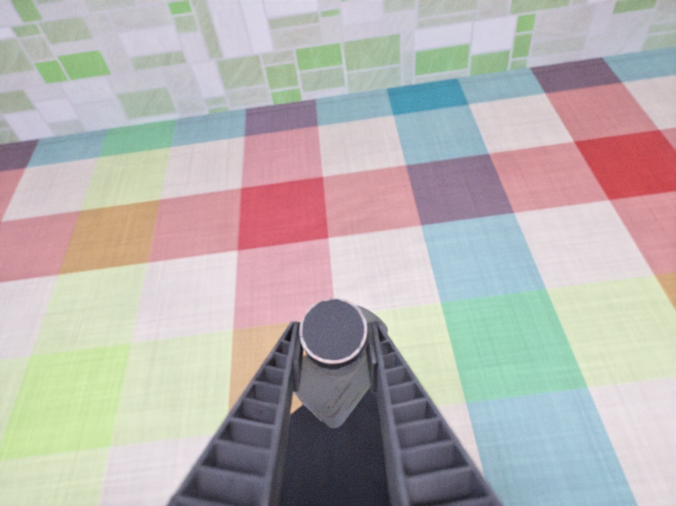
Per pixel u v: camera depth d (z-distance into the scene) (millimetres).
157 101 528
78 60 488
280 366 174
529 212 407
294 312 372
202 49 490
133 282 407
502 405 312
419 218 416
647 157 431
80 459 320
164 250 425
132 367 358
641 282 355
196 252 420
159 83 513
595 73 513
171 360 358
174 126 536
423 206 424
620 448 289
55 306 400
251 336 363
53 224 461
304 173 466
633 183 414
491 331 344
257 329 366
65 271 422
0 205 486
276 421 136
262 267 402
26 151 537
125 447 321
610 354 325
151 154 510
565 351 329
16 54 479
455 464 128
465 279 373
